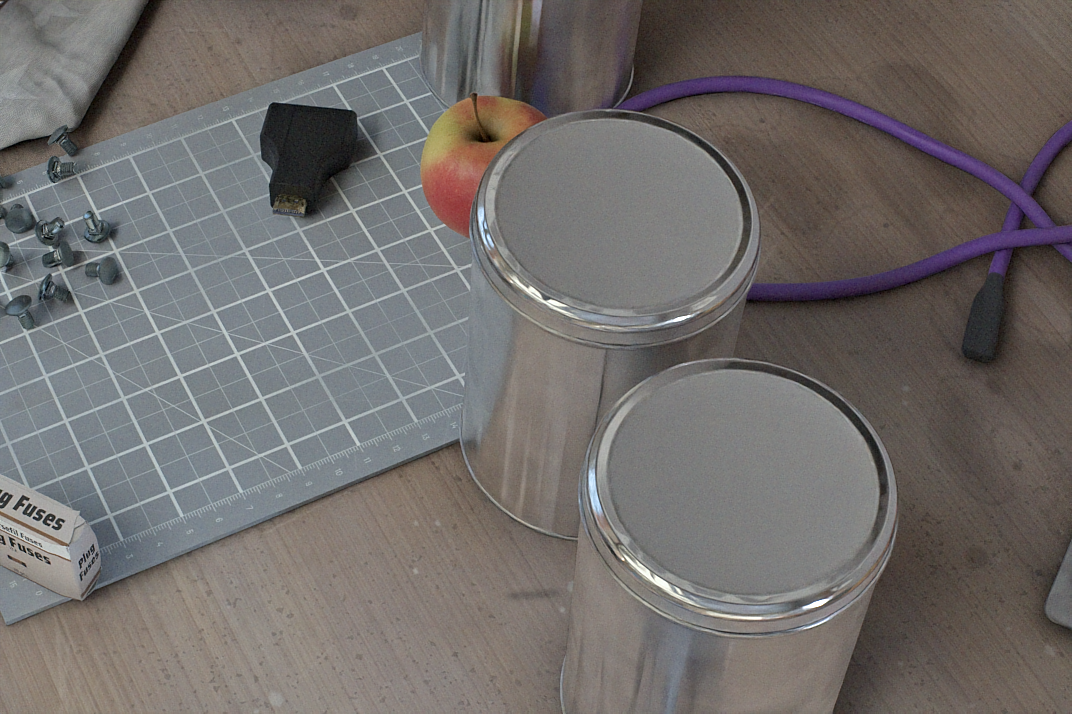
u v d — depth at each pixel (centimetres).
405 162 87.3
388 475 77.1
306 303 81.9
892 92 92.3
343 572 74.2
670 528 60.0
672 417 62.6
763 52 93.5
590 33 84.9
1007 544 76.3
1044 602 74.7
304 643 72.1
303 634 72.4
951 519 77.0
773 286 83.2
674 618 59.1
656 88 90.4
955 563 75.7
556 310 65.2
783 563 59.3
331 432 77.8
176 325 80.9
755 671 60.8
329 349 80.5
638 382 67.5
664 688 62.5
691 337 66.1
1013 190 86.6
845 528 60.2
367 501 76.2
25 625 71.8
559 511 74.2
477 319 70.0
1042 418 80.4
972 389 81.2
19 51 89.6
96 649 71.4
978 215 87.5
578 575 64.2
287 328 81.0
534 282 65.6
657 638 60.6
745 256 66.9
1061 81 93.6
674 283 66.1
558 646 72.6
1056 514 77.3
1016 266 85.7
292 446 77.3
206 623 72.4
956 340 82.8
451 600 73.6
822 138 90.0
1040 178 88.6
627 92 90.9
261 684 70.9
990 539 76.4
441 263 83.7
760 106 91.1
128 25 91.3
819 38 94.4
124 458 76.5
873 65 93.4
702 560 59.3
